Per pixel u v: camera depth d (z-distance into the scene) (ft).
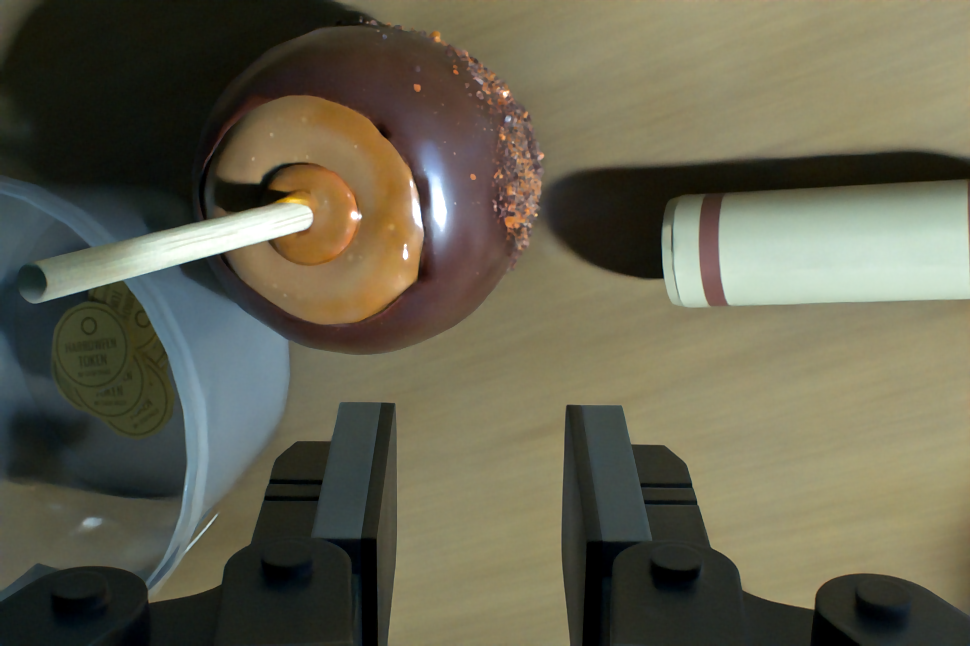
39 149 1.393
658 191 1.212
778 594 1.256
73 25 1.352
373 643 0.498
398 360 1.322
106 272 0.868
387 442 0.553
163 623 0.459
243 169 1.080
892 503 1.207
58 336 1.343
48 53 1.367
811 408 1.211
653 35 1.185
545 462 1.298
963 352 1.162
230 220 0.984
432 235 1.059
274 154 1.071
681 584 0.453
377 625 0.495
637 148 1.209
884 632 0.430
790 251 1.101
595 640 0.498
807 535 1.236
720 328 1.221
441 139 1.057
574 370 1.270
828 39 1.142
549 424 1.288
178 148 1.345
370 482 0.522
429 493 1.341
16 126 1.396
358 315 1.088
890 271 1.083
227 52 1.308
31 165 1.400
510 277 1.270
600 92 1.209
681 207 1.143
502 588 1.339
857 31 1.134
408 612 1.376
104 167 1.375
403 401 1.329
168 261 0.923
